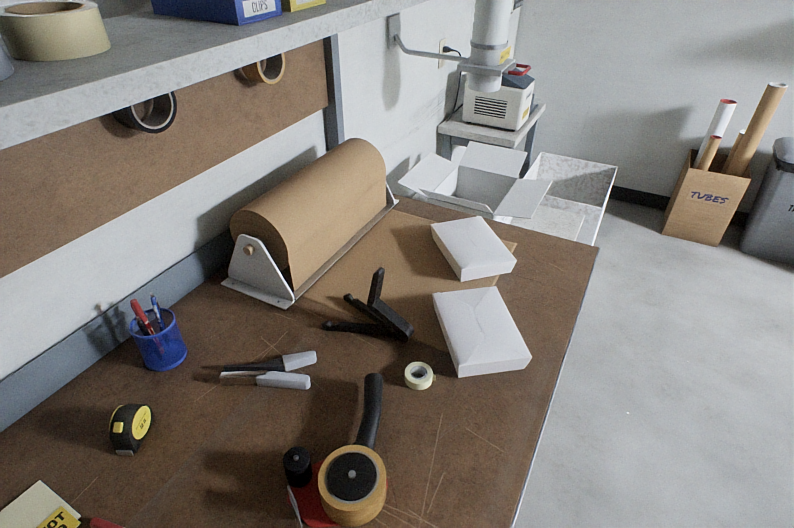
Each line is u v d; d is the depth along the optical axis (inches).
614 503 64.91
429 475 30.99
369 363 38.43
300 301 44.34
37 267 32.81
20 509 29.19
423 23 73.37
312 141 56.50
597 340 88.77
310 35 31.36
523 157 76.67
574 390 79.68
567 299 44.72
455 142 90.93
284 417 34.41
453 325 39.13
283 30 29.04
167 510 29.23
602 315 94.12
